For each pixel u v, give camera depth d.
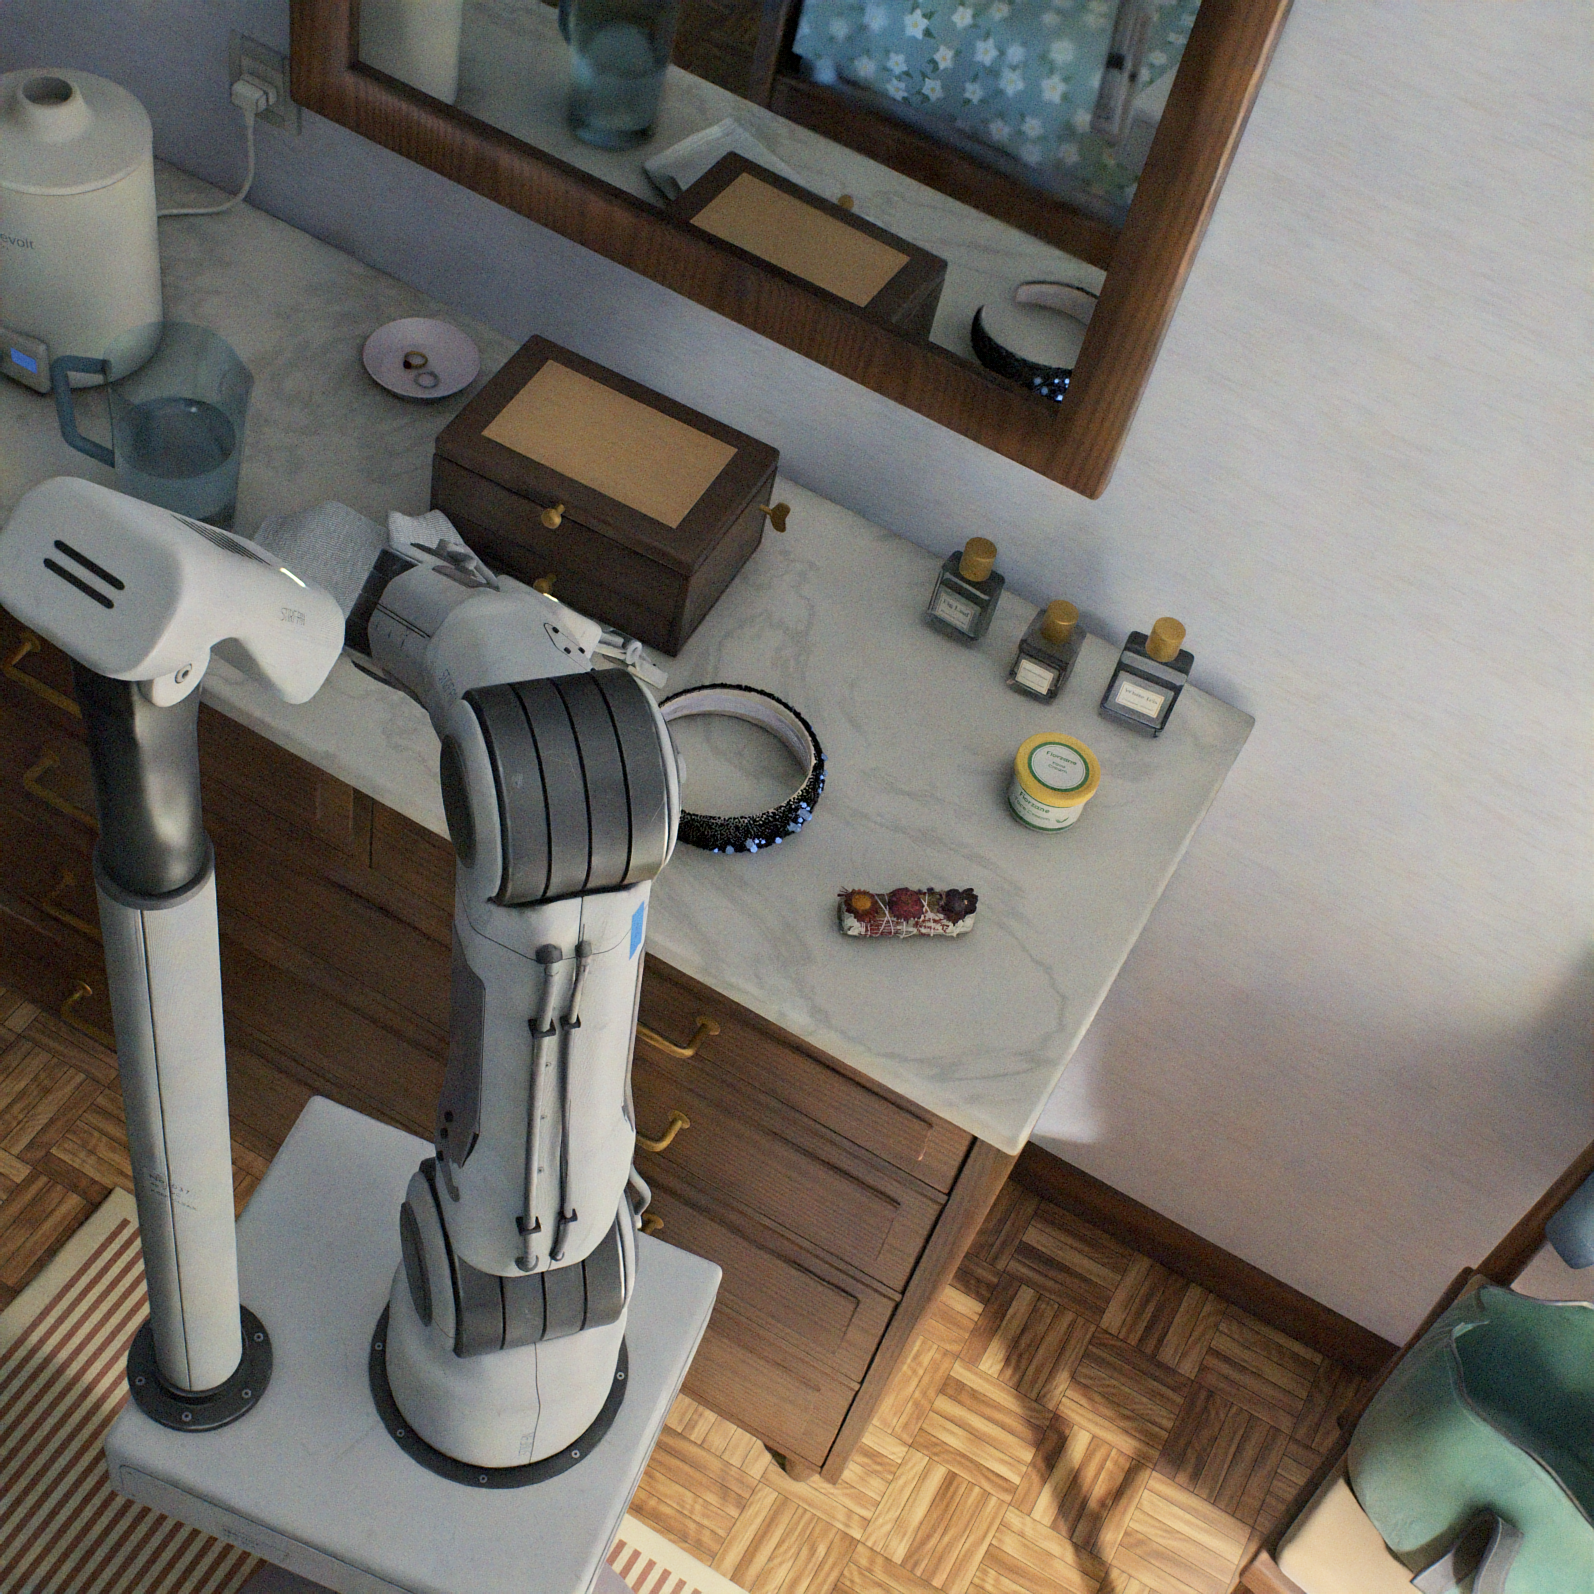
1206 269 1.714
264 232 2.127
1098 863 1.836
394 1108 2.174
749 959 1.721
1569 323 1.600
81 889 2.178
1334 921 2.115
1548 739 1.853
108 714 0.901
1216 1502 2.448
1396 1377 1.927
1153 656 1.859
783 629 1.933
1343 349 1.703
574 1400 1.377
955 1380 2.483
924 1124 1.744
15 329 1.901
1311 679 1.933
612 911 1.060
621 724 1.017
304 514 1.894
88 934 2.249
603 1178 1.206
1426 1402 1.835
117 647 0.837
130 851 0.971
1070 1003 1.747
